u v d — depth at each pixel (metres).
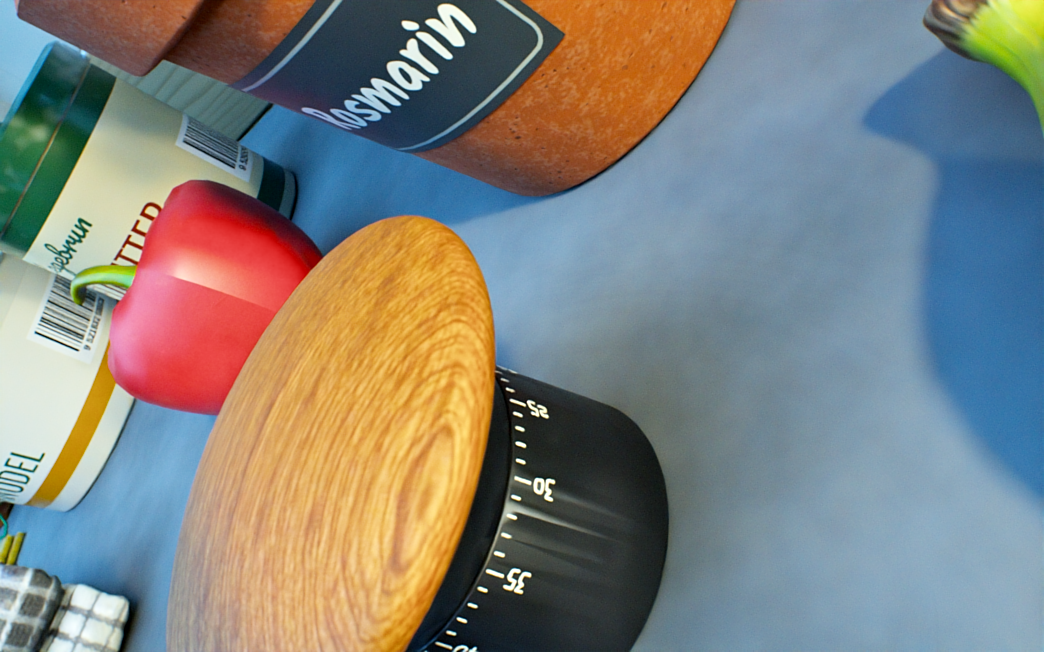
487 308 0.122
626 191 0.207
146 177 0.368
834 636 0.121
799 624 0.126
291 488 0.121
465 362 0.114
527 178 0.219
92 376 0.492
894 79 0.155
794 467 0.138
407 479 0.108
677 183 0.193
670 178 0.195
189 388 0.283
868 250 0.144
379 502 0.109
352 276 0.143
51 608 0.331
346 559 0.109
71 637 0.330
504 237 0.243
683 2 0.189
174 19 0.154
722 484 0.148
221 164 0.393
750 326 0.158
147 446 0.446
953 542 0.113
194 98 0.552
